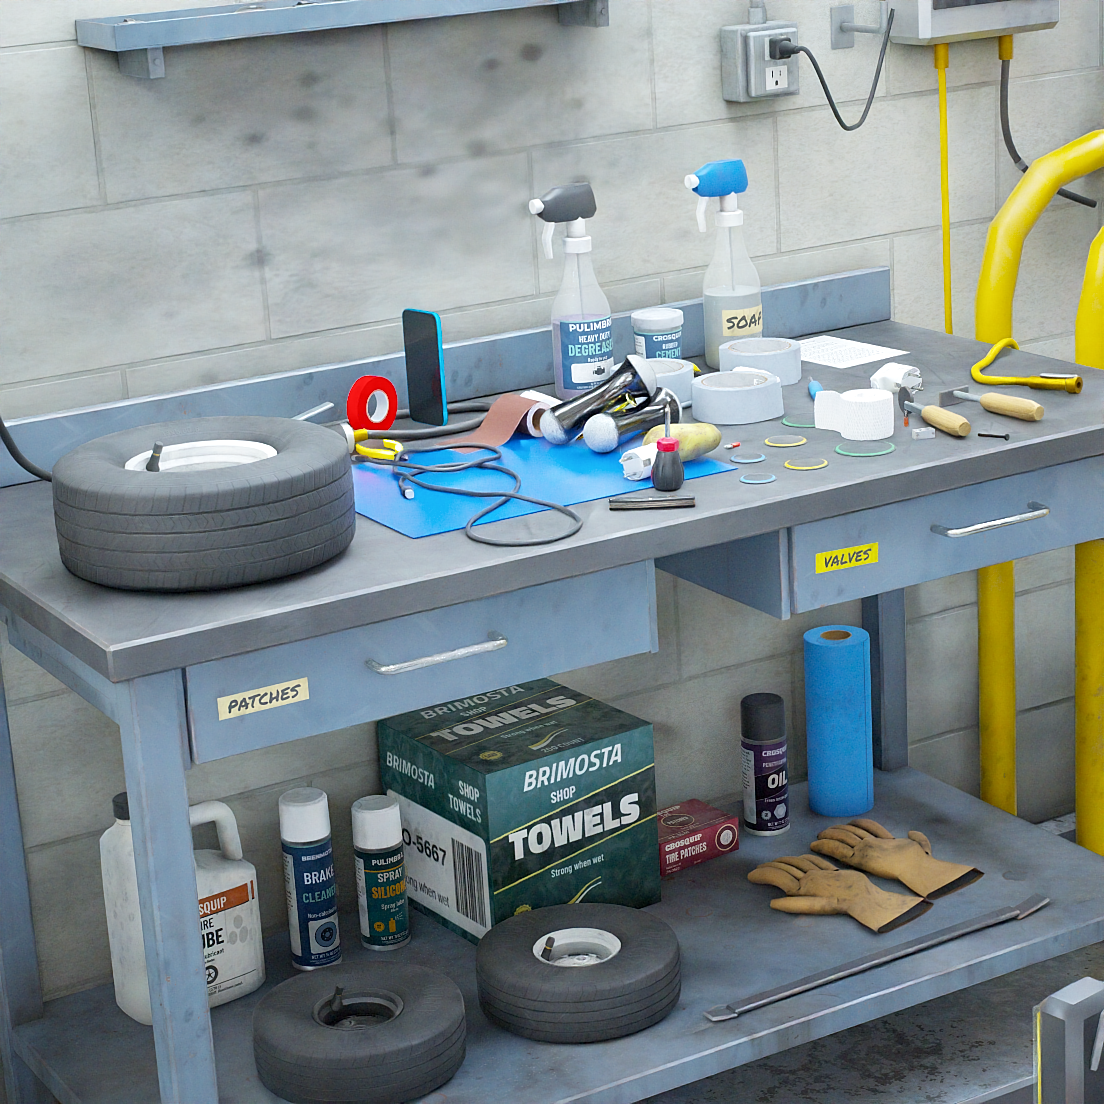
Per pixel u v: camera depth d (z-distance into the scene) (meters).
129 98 3.217
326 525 2.767
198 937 2.733
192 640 2.620
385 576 2.751
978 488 3.139
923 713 4.101
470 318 3.530
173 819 2.688
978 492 3.141
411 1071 3.030
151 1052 3.212
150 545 2.697
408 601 2.738
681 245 3.677
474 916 3.433
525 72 3.490
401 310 3.473
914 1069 3.510
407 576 2.746
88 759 3.385
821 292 3.770
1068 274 4.054
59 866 3.398
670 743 3.861
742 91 3.617
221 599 2.707
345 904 3.634
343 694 2.753
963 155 3.897
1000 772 4.017
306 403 3.387
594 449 3.174
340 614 2.700
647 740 3.474
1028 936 3.379
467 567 2.769
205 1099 2.781
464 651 2.770
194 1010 2.750
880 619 3.886
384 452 3.216
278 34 3.298
